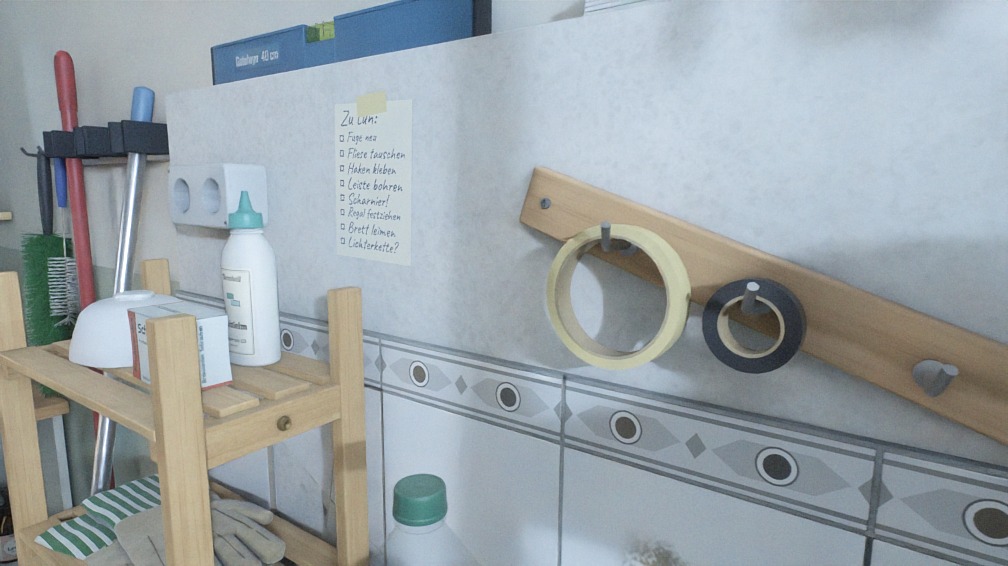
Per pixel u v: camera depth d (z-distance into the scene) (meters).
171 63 0.857
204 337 0.485
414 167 0.514
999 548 0.297
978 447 0.304
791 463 0.350
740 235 0.360
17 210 1.342
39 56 1.151
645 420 0.403
